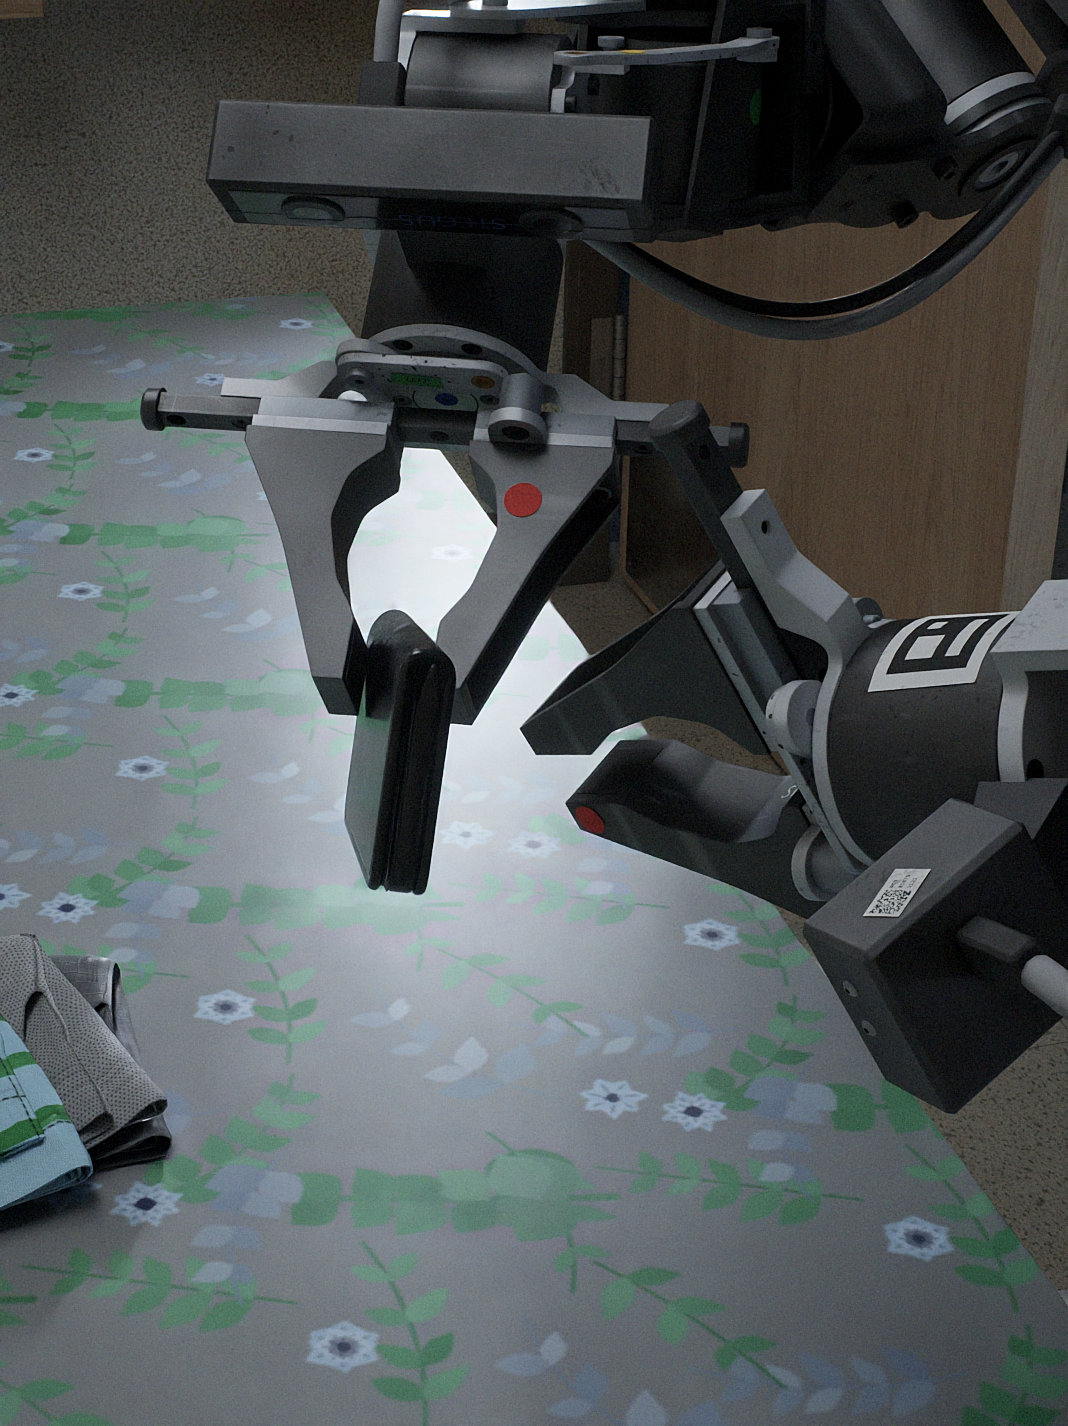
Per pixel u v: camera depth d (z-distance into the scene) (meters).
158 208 2.621
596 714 0.595
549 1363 0.660
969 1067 0.475
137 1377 0.652
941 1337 0.672
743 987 0.821
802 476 2.392
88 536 1.140
